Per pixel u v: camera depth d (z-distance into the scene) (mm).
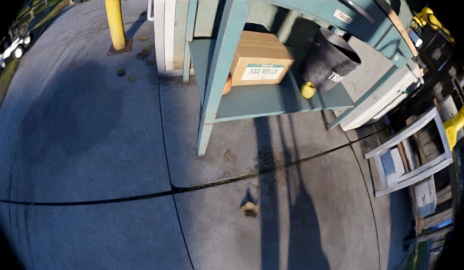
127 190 686
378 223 881
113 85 914
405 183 699
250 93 678
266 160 920
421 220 751
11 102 558
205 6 661
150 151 798
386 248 779
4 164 371
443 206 531
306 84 706
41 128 640
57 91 782
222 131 940
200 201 749
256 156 918
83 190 612
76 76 875
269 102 679
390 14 204
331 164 1014
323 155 1030
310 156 1006
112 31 895
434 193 650
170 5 601
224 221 730
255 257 672
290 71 824
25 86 681
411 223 960
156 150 808
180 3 607
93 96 846
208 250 651
